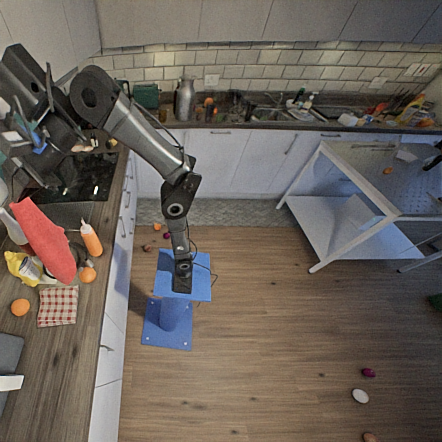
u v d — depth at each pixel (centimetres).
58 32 67.6
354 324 139.6
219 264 178.4
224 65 153.4
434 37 106.3
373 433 102.9
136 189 207.2
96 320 64.5
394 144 120.1
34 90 23.1
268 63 149.5
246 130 153.4
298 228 198.3
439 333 130.4
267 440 106.3
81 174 114.4
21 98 22.8
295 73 153.4
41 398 52.1
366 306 146.7
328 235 162.6
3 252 83.8
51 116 25.9
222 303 157.4
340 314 144.9
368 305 147.1
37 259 77.6
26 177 29.0
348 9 101.1
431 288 151.0
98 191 103.3
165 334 145.4
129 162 147.4
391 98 139.2
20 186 29.9
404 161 123.5
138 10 108.4
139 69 159.0
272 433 107.9
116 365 100.5
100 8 107.9
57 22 66.4
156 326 149.2
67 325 63.9
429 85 148.1
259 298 157.5
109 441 81.5
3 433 47.5
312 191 202.9
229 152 171.9
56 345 60.3
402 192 105.5
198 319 151.4
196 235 199.2
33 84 22.9
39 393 52.8
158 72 160.3
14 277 75.8
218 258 182.1
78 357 58.1
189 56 149.5
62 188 107.5
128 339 146.0
